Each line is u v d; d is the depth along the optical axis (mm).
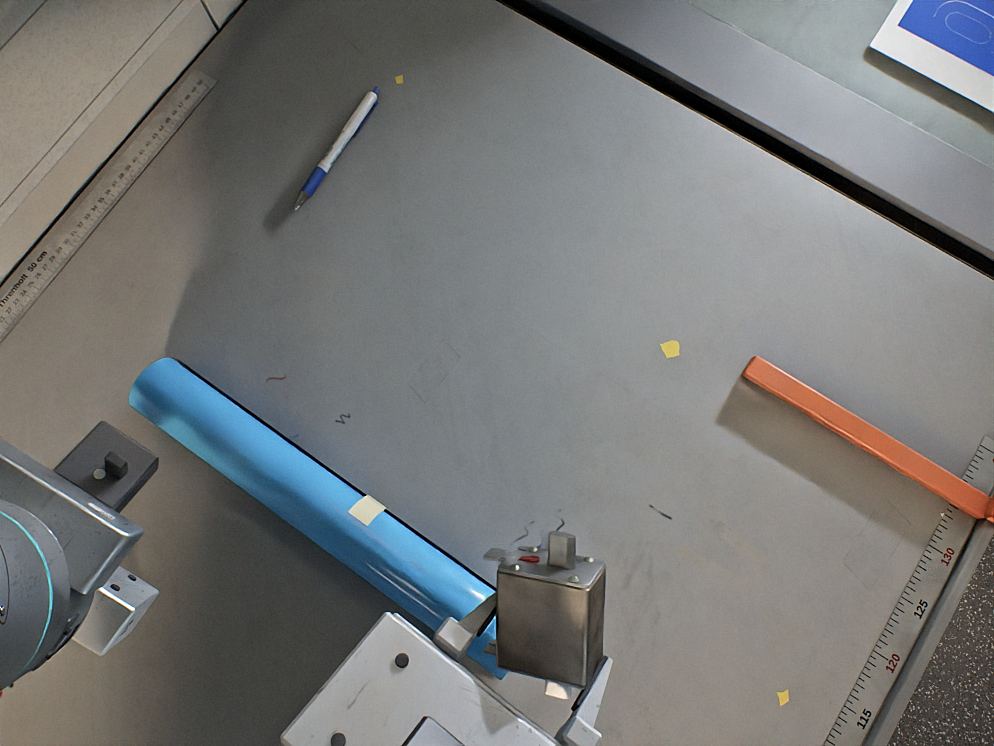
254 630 602
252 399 646
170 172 698
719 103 715
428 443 636
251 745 582
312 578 611
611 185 690
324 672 594
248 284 671
